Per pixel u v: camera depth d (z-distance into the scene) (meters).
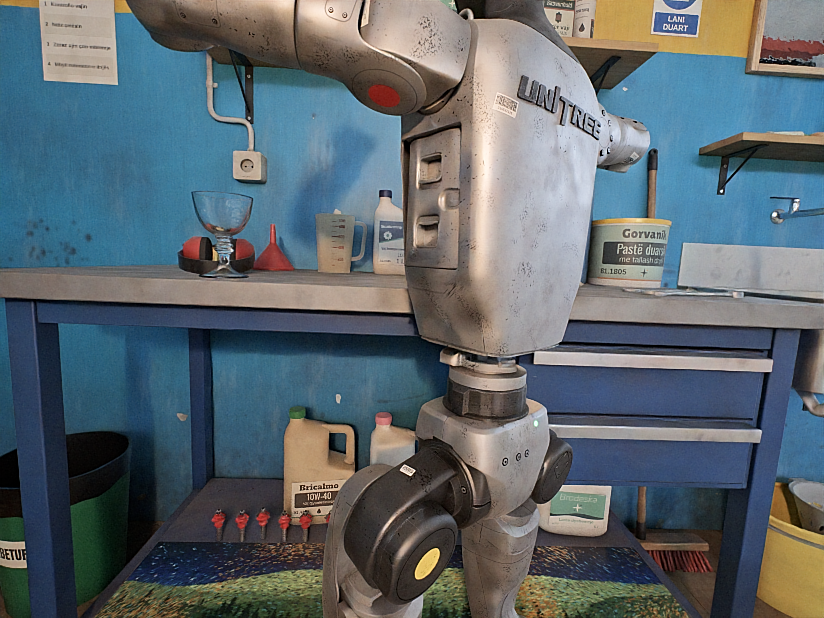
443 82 0.300
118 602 0.803
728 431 0.657
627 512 1.376
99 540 1.009
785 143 1.088
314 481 1.043
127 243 1.201
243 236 1.211
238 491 1.195
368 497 0.361
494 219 0.314
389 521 0.338
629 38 1.182
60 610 0.695
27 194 1.172
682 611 0.842
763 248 1.271
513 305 0.344
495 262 0.321
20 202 1.174
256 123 1.172
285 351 1.260
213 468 1.299
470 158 0.309
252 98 1.159
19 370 0.631
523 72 0.305
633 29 1.179
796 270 1.285
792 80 1.215
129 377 1.252
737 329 0.674
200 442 1.209
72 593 0.720
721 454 0.696
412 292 0.392
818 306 0.627
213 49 1.065
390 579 0.322
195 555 0.936
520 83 0.303
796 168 1.249
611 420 0.673
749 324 0.626
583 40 0.970
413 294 0.392
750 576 0.729
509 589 0.537
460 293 0.338
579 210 0.392
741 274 1.279
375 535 0.337
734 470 0.701
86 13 1.116
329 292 0.595
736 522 0.735
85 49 1.128
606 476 0.693
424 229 0.373
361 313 0.646
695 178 1.241
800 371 0.900
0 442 1.262
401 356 1.277
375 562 0.338
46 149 1.159
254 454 1.299
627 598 0.869
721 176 1.240
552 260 0.374
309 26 0.278
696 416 0.698
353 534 0.354
